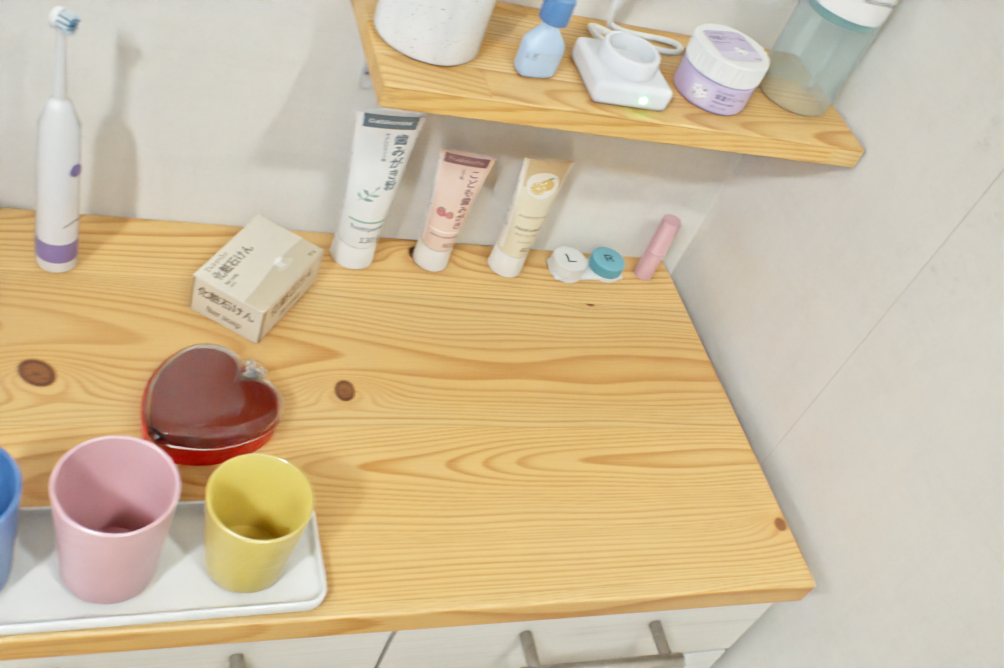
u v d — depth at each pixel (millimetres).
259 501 642
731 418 883
